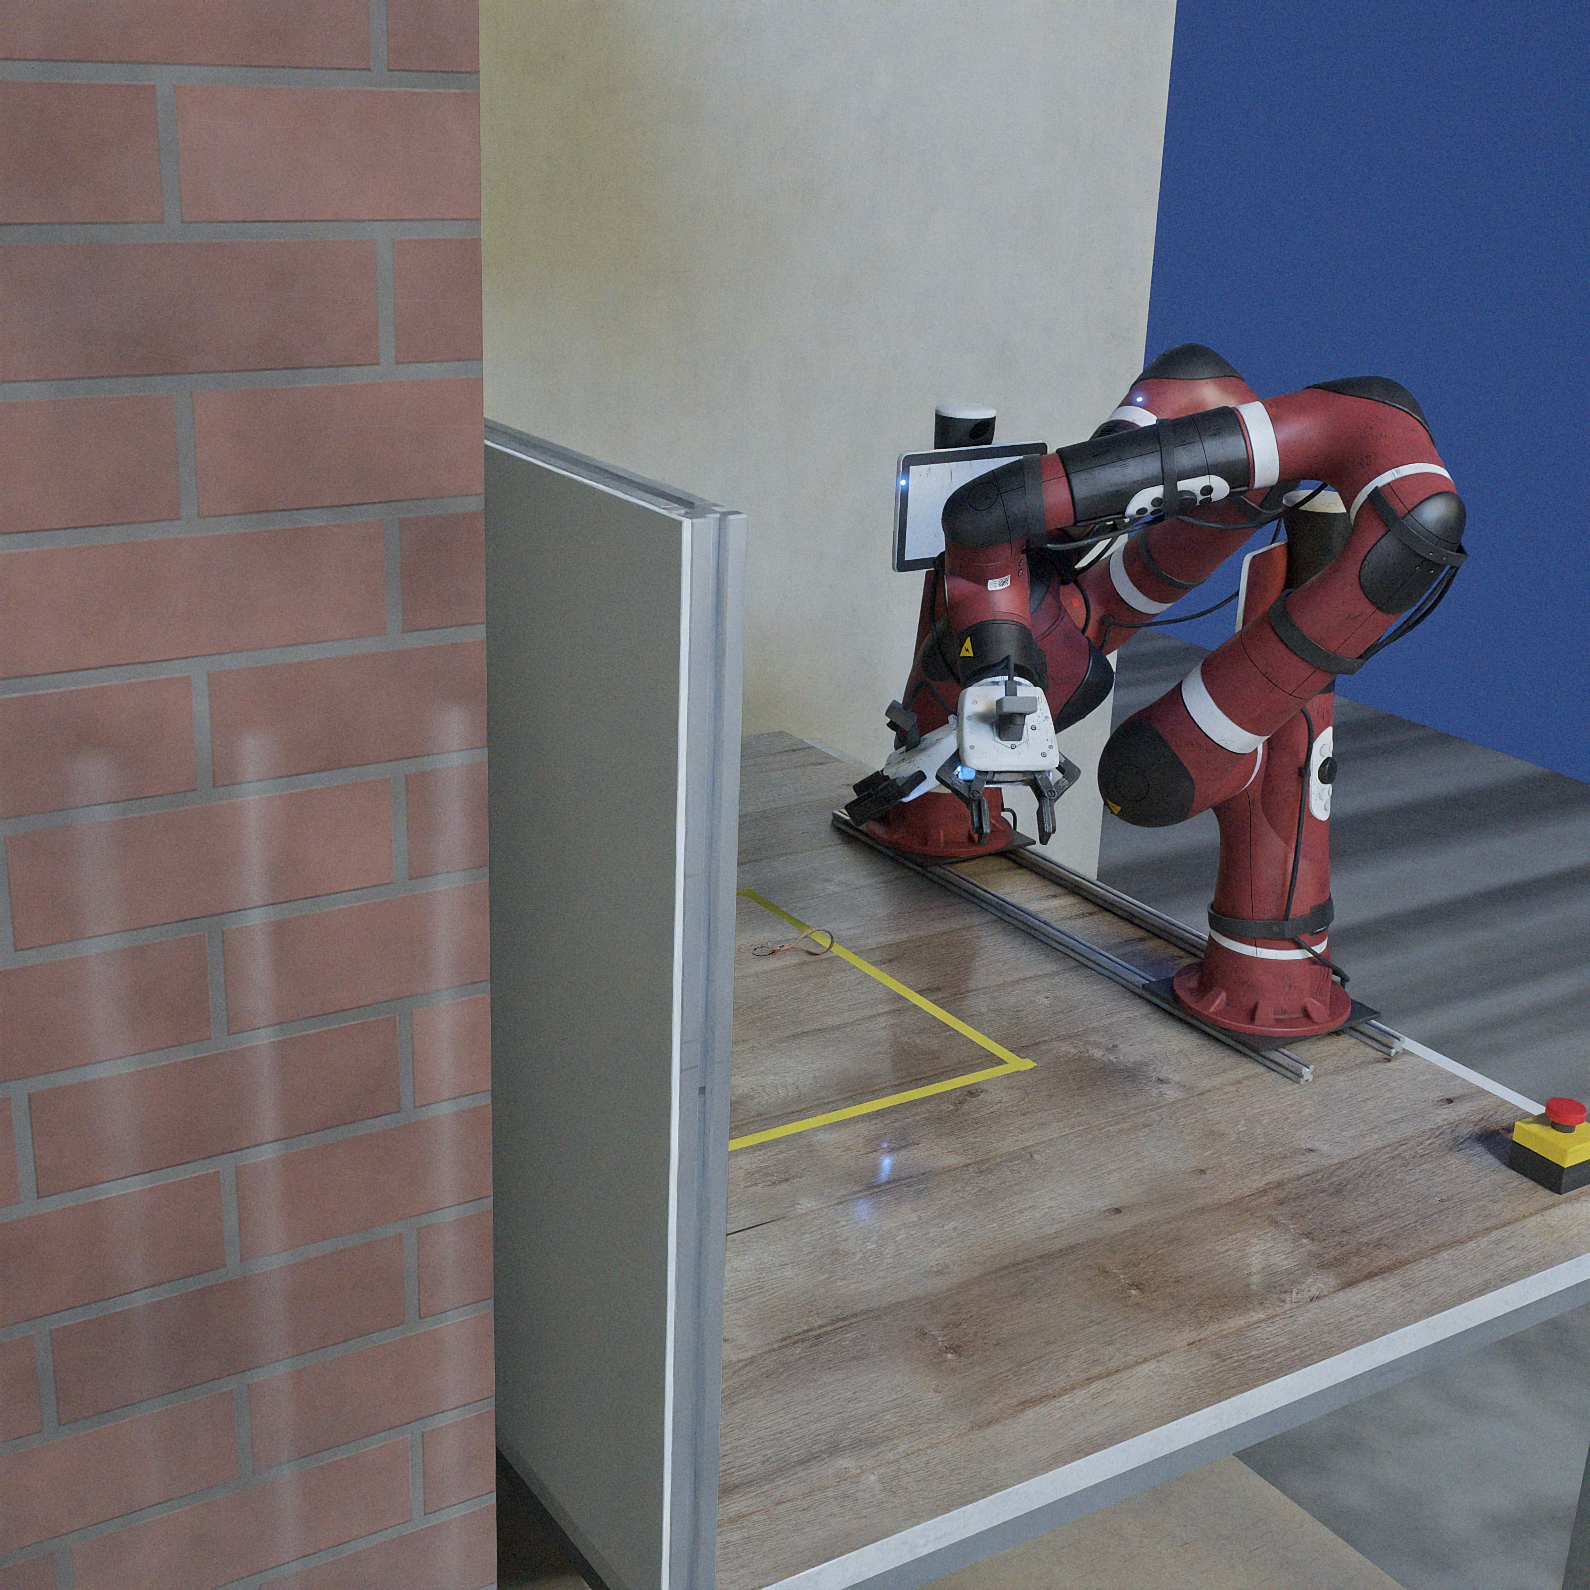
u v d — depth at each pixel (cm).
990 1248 202.8
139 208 93.4
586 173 362.5
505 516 146.3
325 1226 114.4
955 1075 237.0
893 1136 223.1
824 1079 234.9
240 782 104.1
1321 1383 188.0
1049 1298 195.0
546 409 371.9
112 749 100.1
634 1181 144.8
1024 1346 187.6
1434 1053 247.4
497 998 160.4
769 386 395.0
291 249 97.5
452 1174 117.9
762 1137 221.8
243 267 96.6
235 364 97.7
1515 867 552.6
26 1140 103.7
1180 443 213.6
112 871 101.9
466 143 100.5
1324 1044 247.9
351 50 96.2
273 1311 114.3
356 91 96.9
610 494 132.7
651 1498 150.3
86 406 94.7
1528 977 485.3
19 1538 110.1
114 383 95.0
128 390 95.5
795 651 416.5
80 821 100.3
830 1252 201.1
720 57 369.5
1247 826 243.5
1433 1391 331.4
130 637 98.9
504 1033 160.2
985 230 410.6
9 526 94.5
